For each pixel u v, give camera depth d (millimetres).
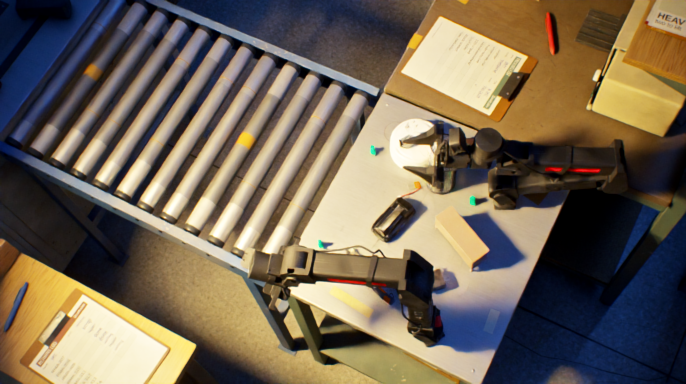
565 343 2825
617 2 2326
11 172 2473
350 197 2160
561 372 2787
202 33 2422
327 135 3241
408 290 1575
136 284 3059
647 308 2848
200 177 2239
